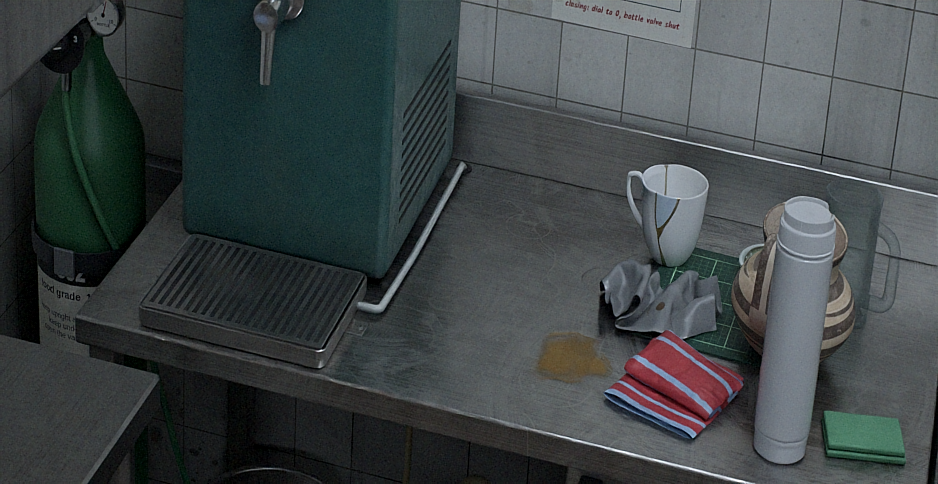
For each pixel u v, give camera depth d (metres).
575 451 2.495
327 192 2.696
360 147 2.659
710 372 2.573
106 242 2.997
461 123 3.033
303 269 2.711
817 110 2.895
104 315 2.635
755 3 2.864
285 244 2.743
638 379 2.591
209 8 2.648
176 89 3.173
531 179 3.024
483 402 2.540
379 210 2.685
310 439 3.336
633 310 2.693
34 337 3.359
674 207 2.782
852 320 2.627
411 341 2.641
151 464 3.445
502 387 2.570
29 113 3.214
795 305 2.394
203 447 3.402
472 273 2.791
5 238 3.195
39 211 3.012
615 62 2.954
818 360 2.440
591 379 2.601
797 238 2.366
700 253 2.877
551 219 2.930
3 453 2.379
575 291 2.773
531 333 2.678
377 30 2.592
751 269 2.641
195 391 3.366
